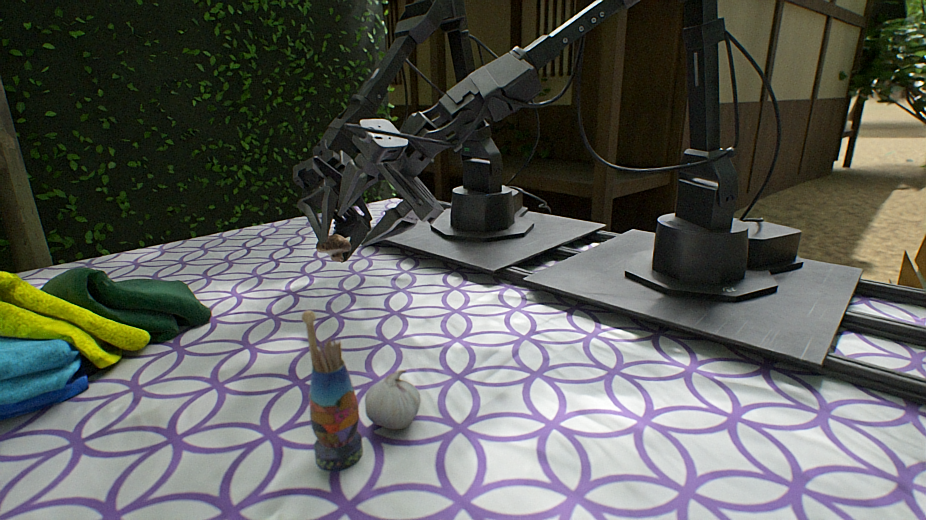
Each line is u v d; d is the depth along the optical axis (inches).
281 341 24.21
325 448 15.67
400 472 15.60
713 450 16.34
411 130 23.57
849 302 25.41
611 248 34.61
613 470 15.54
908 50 273.98
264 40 61.95
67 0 47.15
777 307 24.68
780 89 210.23
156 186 55.77
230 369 21.75
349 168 25.02
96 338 22.49
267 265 35.41
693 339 23.75
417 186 24.28
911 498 14.29
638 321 25.73
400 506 14.30
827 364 20.35
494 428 17.60
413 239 37.60
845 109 288.22
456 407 18.83
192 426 17.97
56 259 50.53
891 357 21.86
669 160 157.89
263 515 14.06
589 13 23.09
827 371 20.41
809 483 14.90
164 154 55.68
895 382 18.92
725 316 23.77
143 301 23.96
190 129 56.96
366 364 21.98
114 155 52.31
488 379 20.66
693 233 26.62
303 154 68.98
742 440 16.79
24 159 47.11
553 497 14.53
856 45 277.75
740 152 193.24
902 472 15.27
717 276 26.75
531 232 39.02
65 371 19.12
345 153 30.04
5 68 44.87
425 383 20.44
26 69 45.93
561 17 176.51
